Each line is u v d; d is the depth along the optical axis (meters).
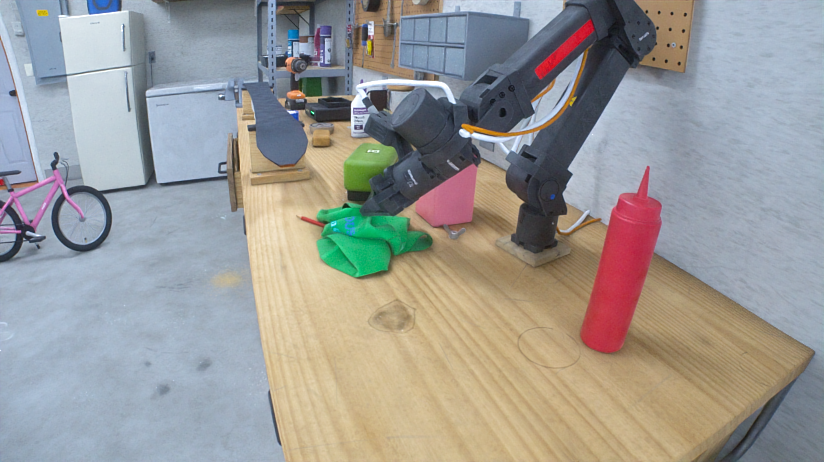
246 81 3.408
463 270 0.605
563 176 0.595
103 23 2.728
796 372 0.411
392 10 1.588
